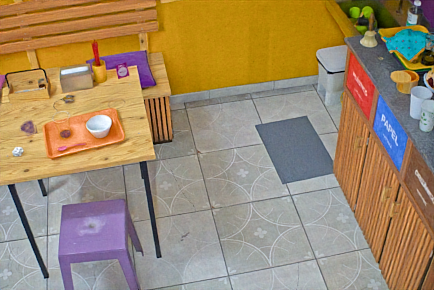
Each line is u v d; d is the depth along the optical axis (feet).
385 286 9.198
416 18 9.499
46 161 8.039
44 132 8.404
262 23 12.086
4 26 10.759
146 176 8.495
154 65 11.625
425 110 7.073
